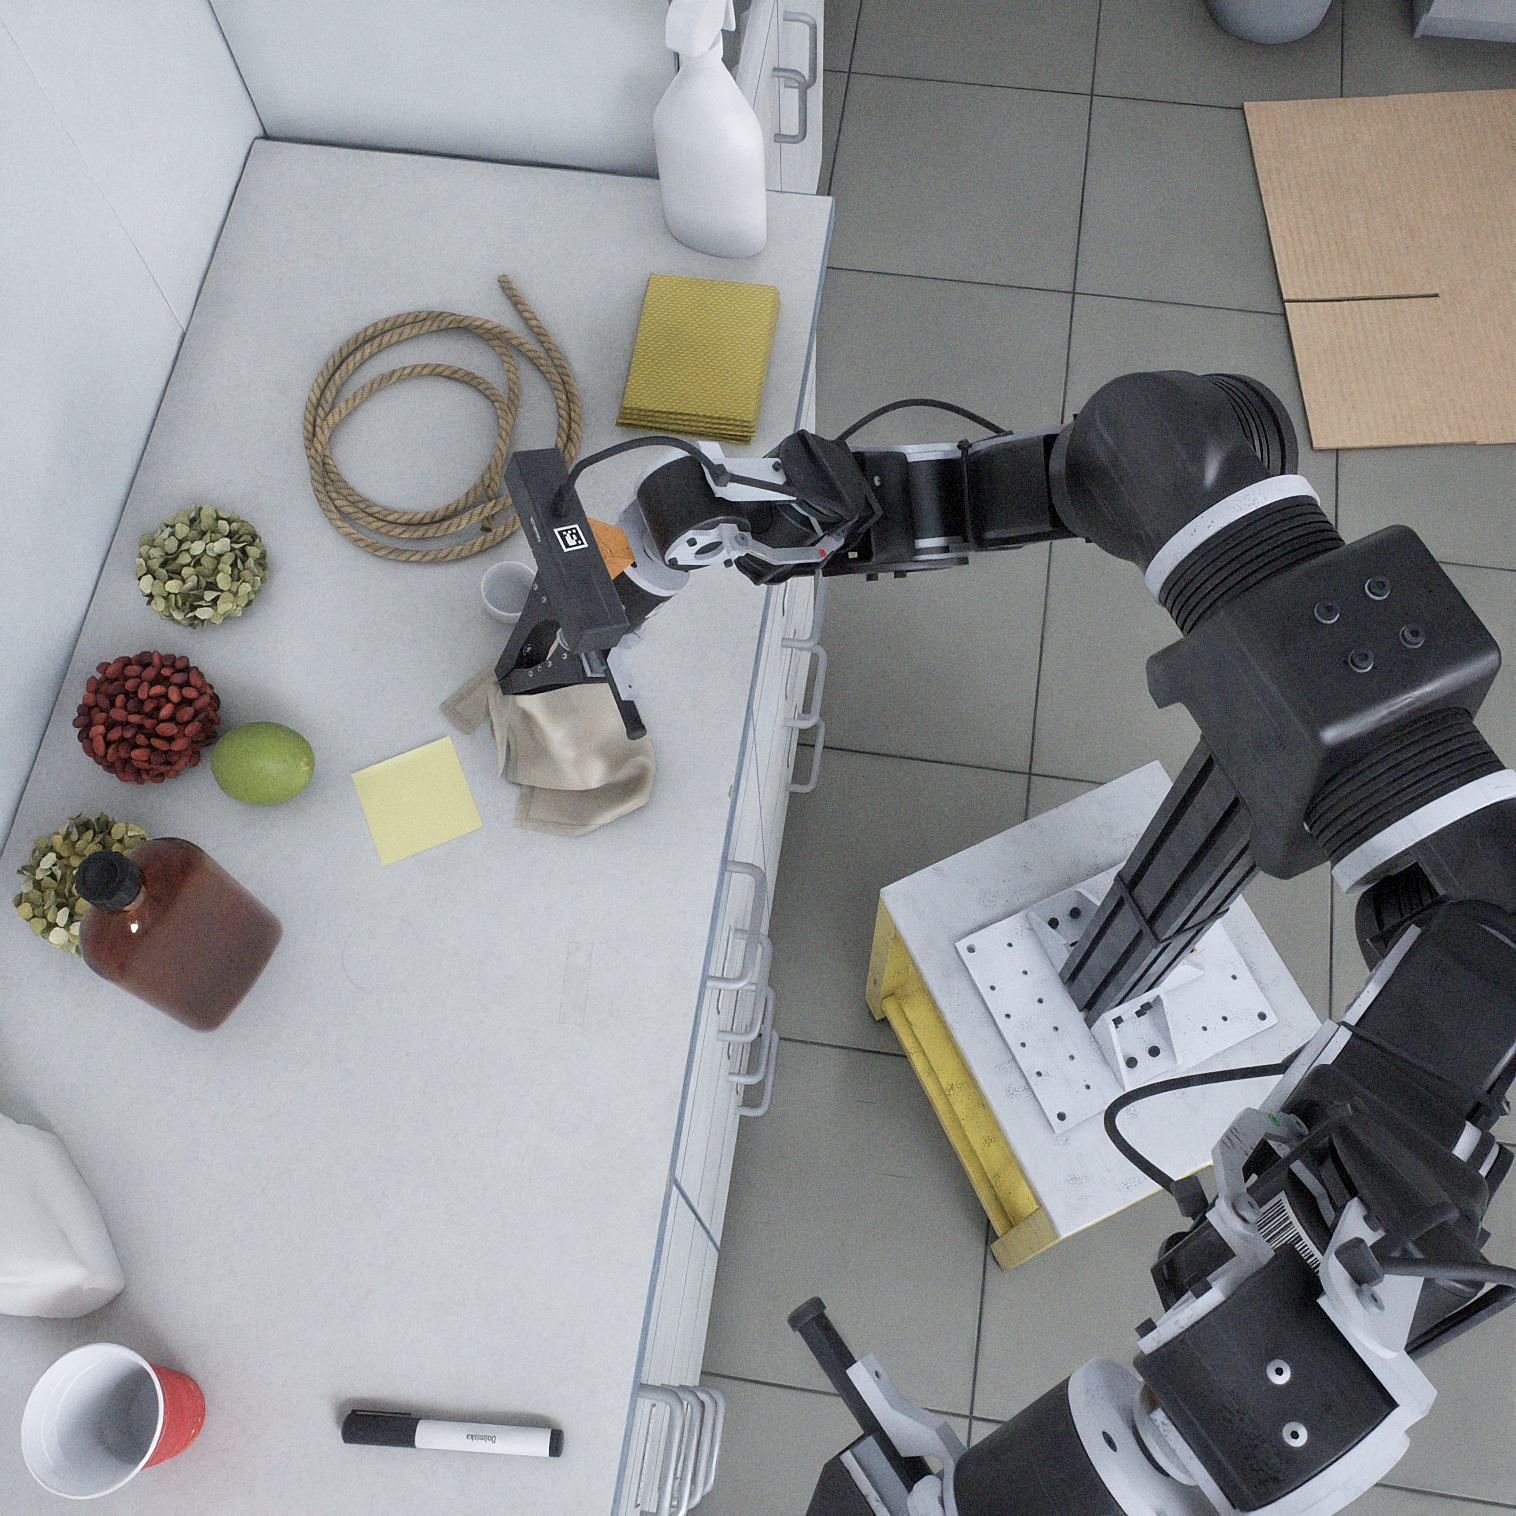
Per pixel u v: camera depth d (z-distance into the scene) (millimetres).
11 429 1061
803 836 2046
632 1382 961
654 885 1084
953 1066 1777
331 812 1112
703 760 1119
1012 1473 431
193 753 1116
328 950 1073
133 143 1169
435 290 1287
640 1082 1032
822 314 2367
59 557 1141
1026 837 1540
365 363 1261
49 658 1145
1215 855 996
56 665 1155
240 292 1292
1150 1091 663
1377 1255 418
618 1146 1016
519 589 1170
